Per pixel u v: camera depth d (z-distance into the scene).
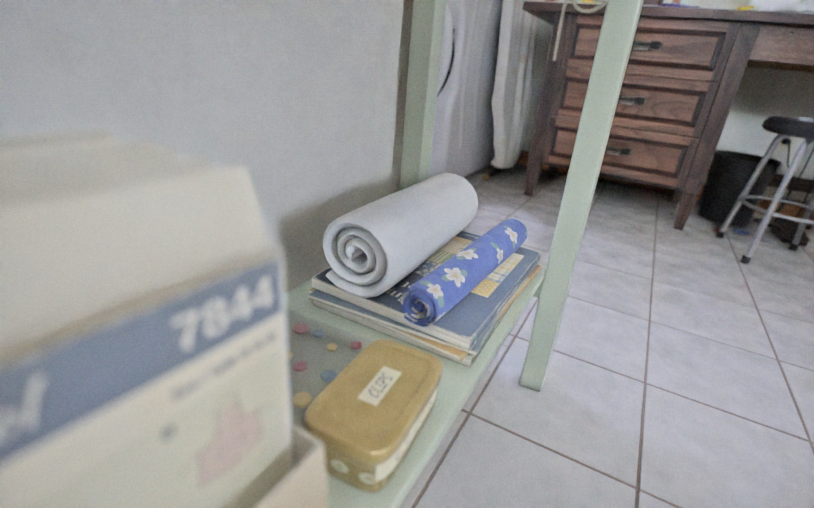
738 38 1.384
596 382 0.782
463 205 0.612
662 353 0.885
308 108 0.527
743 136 1.953
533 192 1.894
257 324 0.169
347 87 0.582
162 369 0.137
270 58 0.457
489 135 2.157
